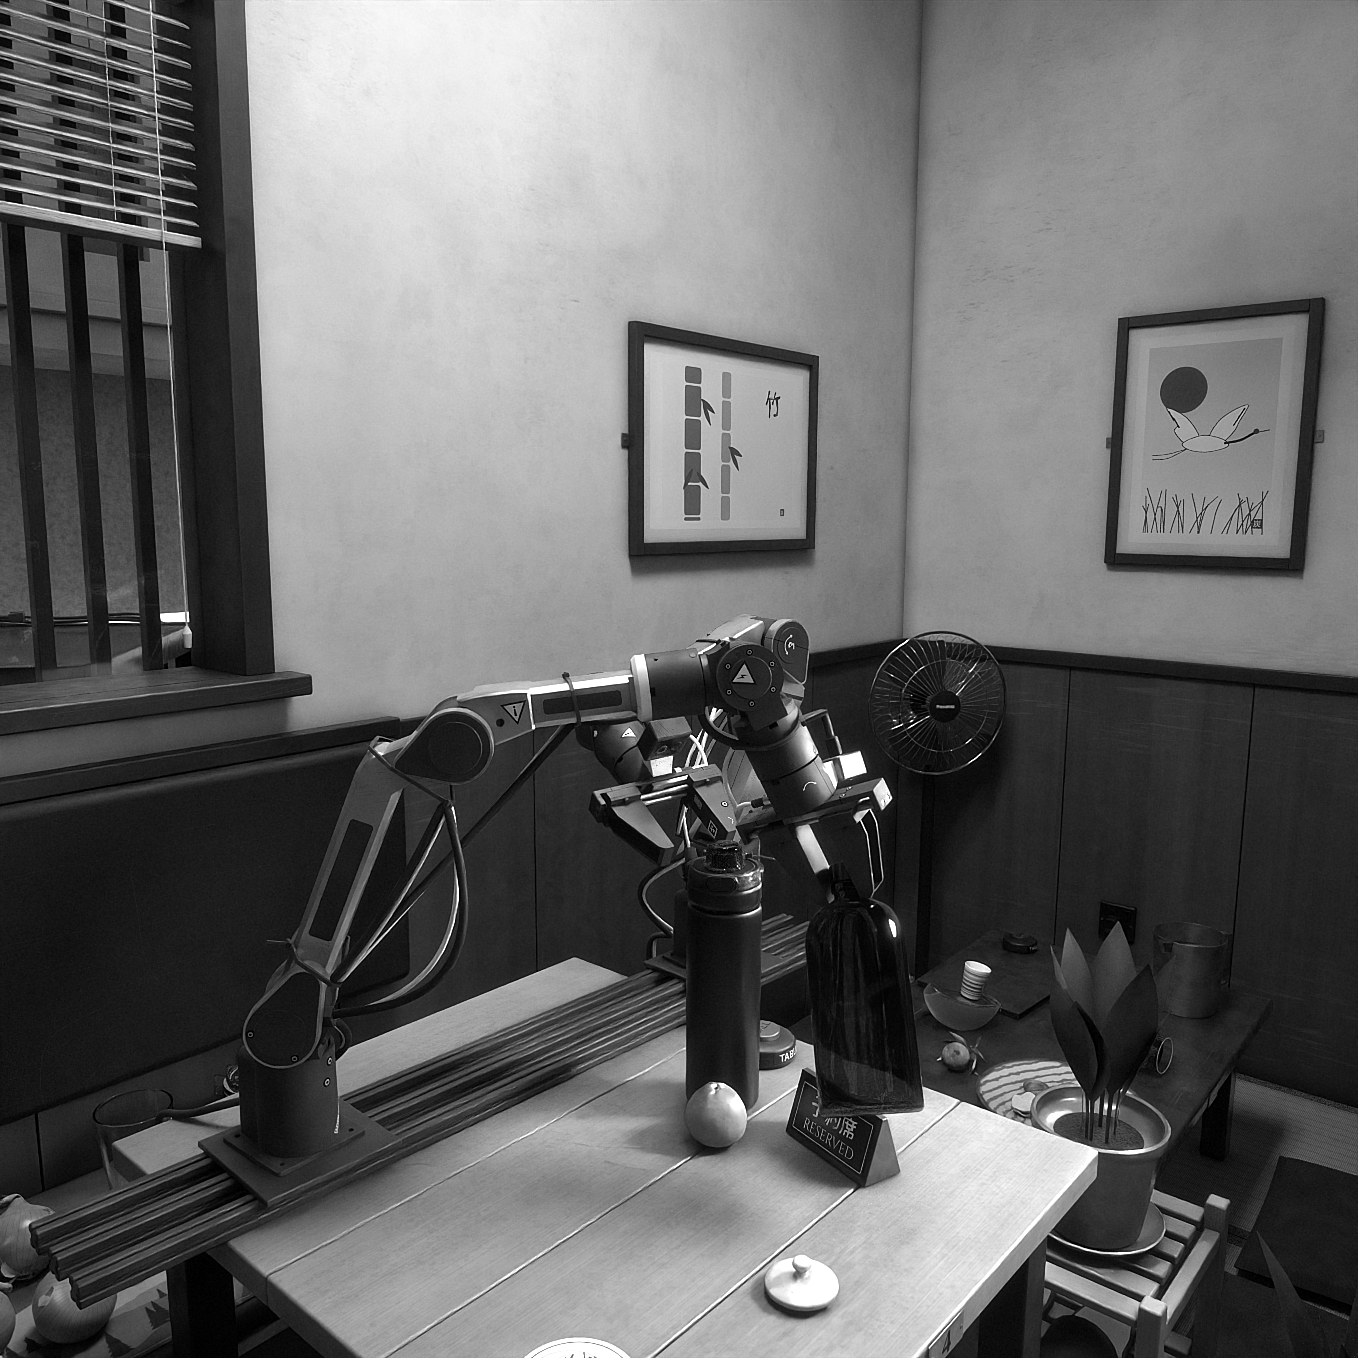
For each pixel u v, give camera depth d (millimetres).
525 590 1991
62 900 1391
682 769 1204
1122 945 1329
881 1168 982
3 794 1345
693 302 2253
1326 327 2309
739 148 2314
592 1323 810
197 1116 1085
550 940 2127
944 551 2929
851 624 2832
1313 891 2444
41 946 1377
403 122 1705
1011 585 2820
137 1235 891
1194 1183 2156
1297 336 2334
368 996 1821
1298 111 2296
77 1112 1480
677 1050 1227
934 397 2899
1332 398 2316
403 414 1760
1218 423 2452
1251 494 2425
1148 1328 1152
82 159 1409
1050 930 2854
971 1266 873
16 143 1355
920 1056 1978
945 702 2695
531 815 2057
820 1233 914
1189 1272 1256
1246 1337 1678
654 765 1151
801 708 2698
